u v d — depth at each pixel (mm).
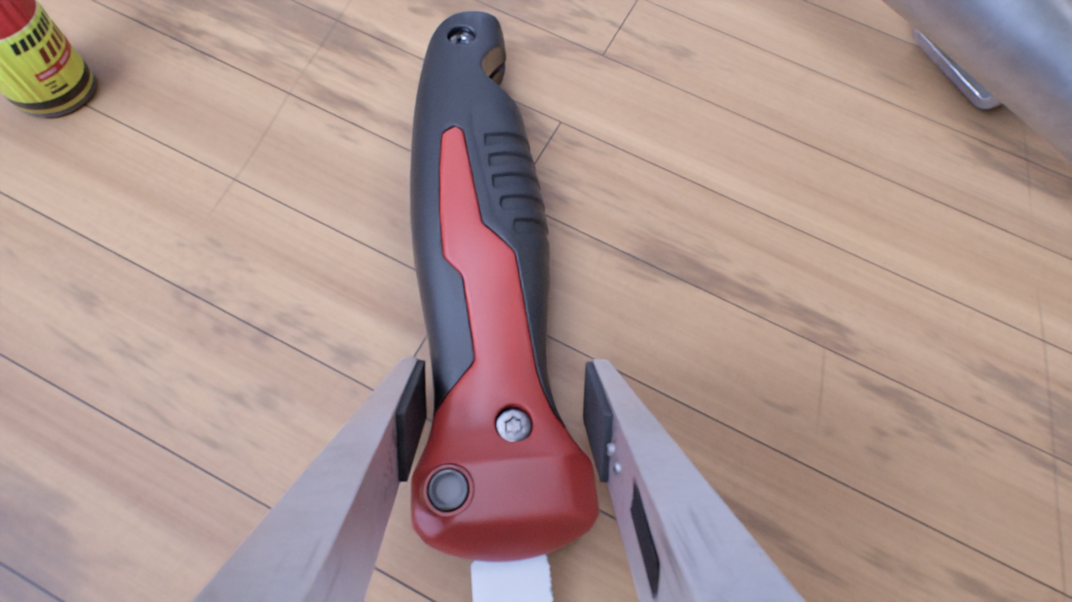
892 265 202
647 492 95
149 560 145
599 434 131
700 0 250
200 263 179
